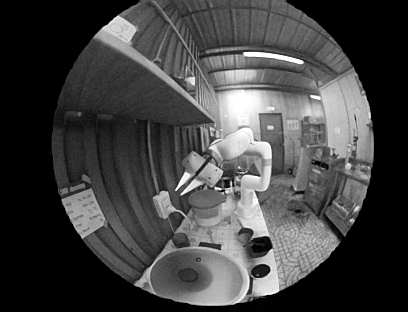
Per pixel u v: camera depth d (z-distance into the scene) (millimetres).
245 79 2170
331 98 752
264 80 2140
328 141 1051
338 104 615
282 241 629
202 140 840
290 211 1125
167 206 391
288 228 799
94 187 120
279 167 2844
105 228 100
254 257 206
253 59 1398
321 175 825
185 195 710
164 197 394
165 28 319
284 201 1457
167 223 404
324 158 889
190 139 858
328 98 835
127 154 271
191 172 329
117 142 231
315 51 506
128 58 57
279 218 1076
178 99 225
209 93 1892
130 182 265
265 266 113
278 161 2842
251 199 539
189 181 766
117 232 129
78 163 86
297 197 1409
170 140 593
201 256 149
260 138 2890
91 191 105
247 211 518
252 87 2339
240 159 3051
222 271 96
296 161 2665
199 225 484
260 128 2871
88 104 84
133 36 159
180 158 707
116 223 145
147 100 191
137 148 342
